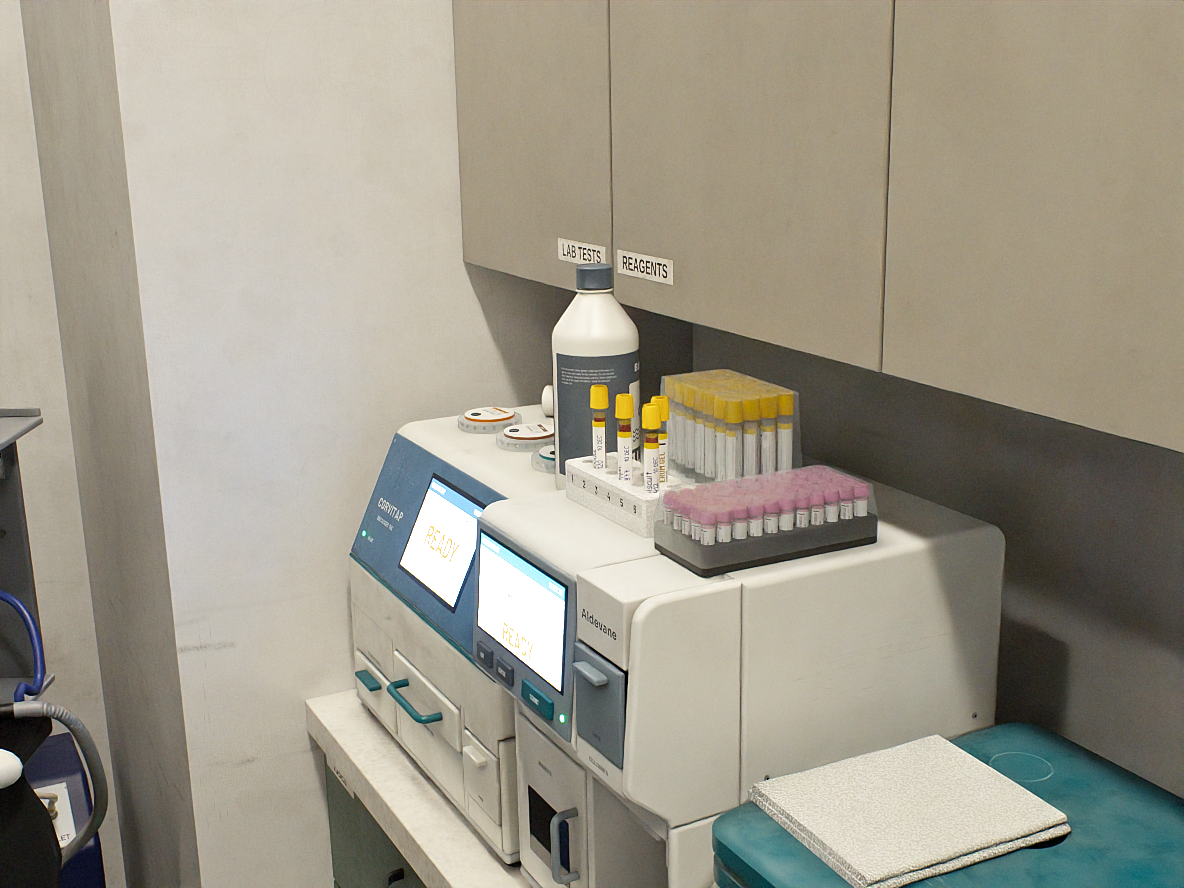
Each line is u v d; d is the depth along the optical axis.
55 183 2.113
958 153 0.986
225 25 1.603
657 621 1.044
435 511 1.588
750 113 1.200
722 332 1.936
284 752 1.842
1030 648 1.491
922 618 1.177
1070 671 1.445
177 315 1.650
